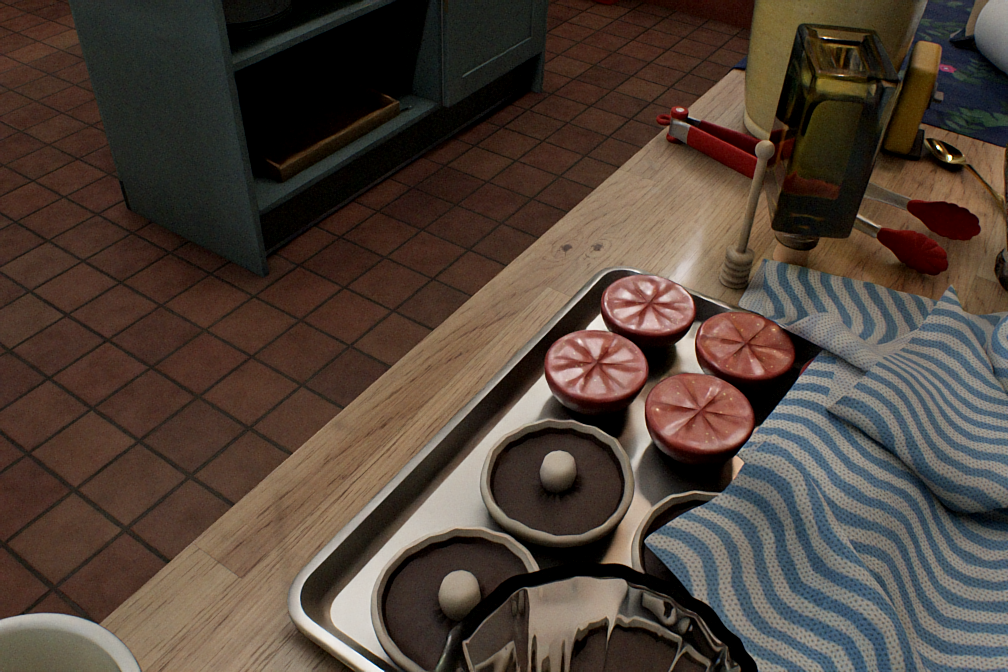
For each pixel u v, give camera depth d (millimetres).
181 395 1756
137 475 1593
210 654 378
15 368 1800
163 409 1724
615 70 3050
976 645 390
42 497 1545
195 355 1850
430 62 2371
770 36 697
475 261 2142
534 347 517
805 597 381
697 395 473
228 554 419
